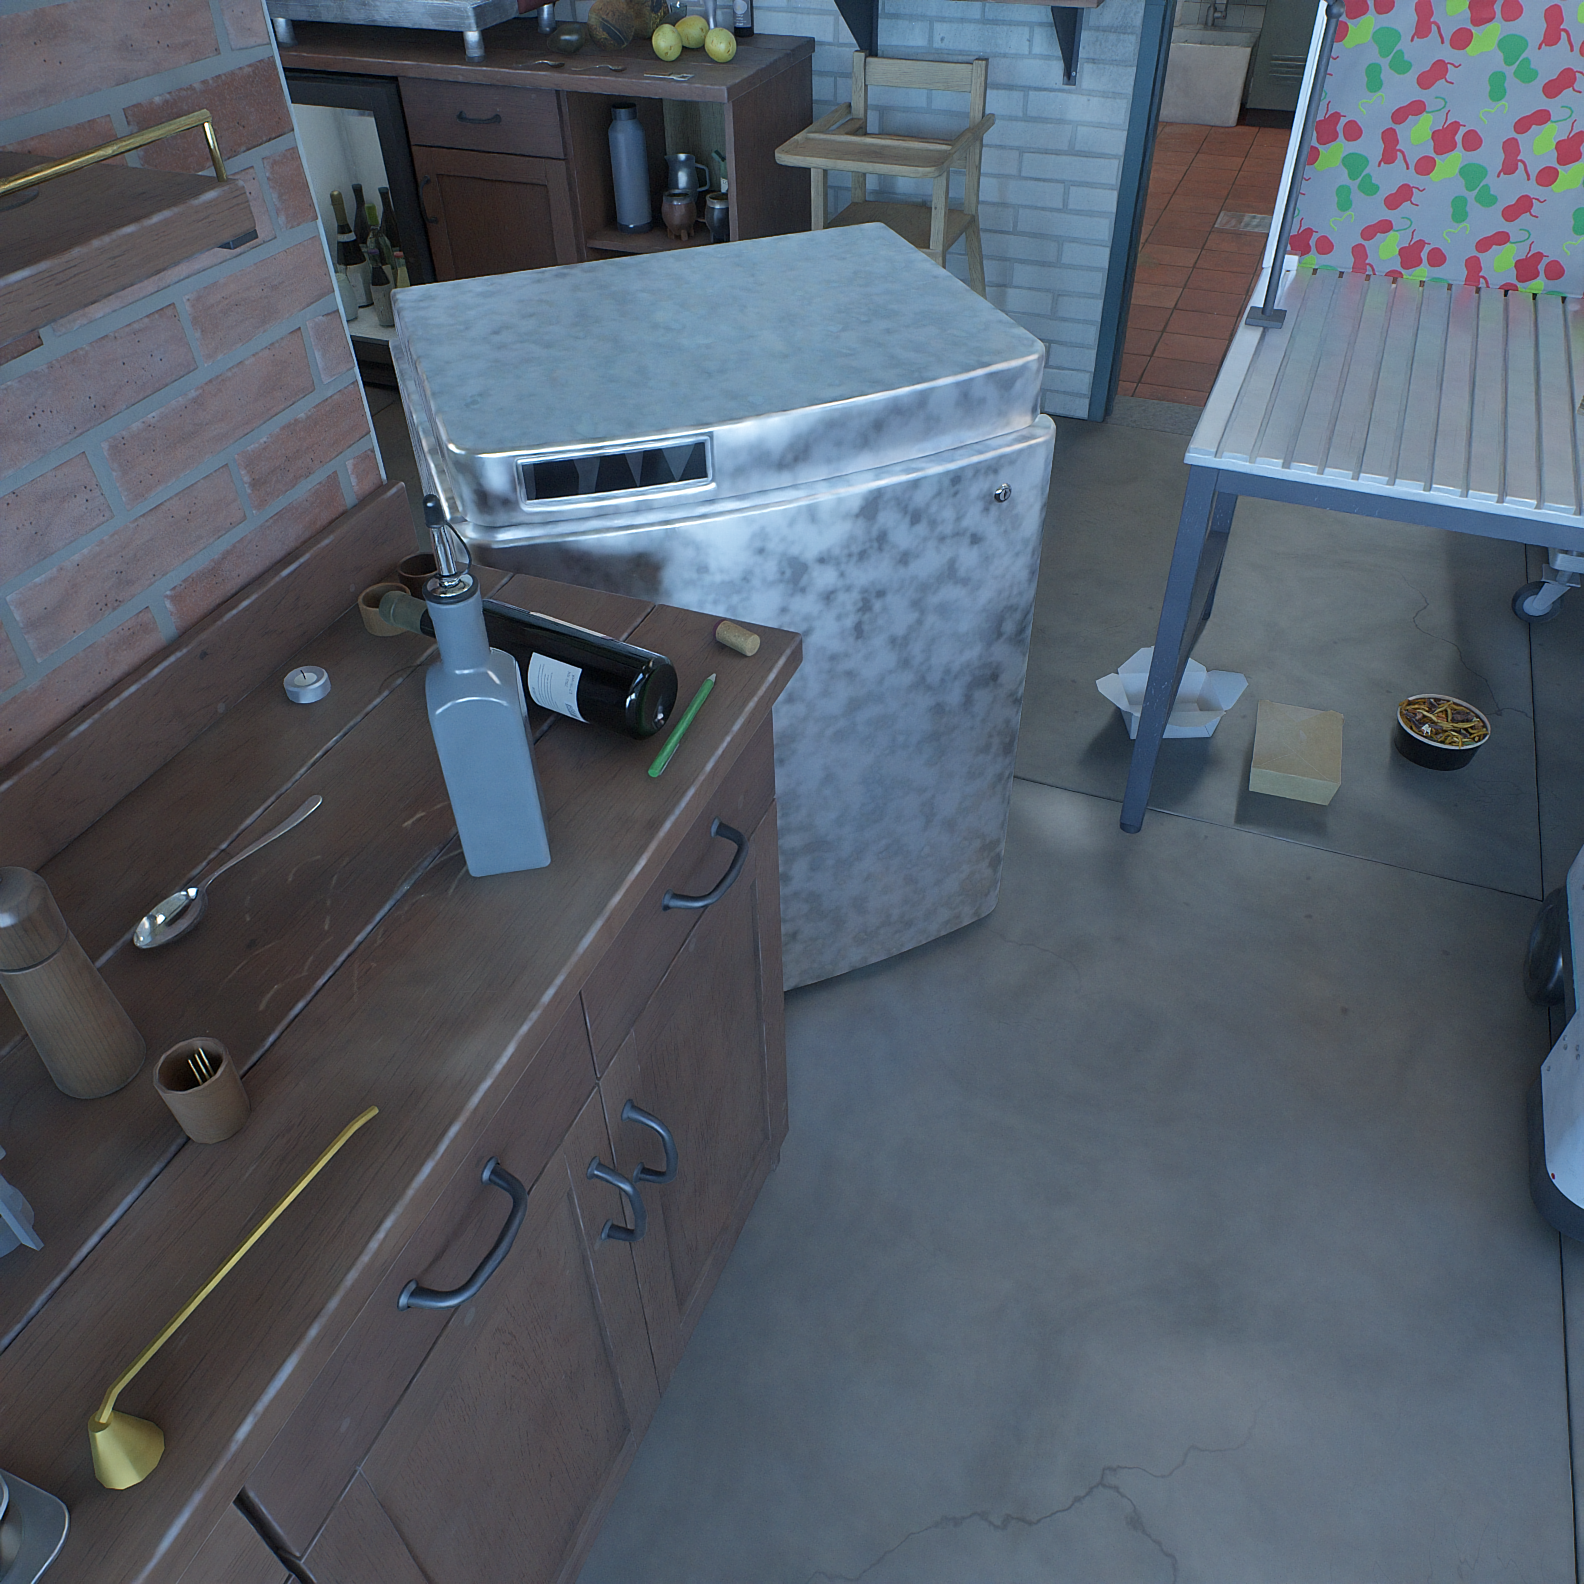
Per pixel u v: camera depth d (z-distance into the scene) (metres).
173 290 1.005
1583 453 1.776
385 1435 0.858
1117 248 3.269
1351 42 2.113
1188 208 4.974
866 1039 1.967
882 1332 1.619
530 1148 0.966
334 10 3.073
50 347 0.918
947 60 3.146
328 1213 0.757
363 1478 0.843
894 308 1.632
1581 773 2.409
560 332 1.591
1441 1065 1.913
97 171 0.781
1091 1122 1.848
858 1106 1.876
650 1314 1.341
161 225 0.718
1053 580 2.953
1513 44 2.032
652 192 3.517
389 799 1.037
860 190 3.272
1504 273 2.230
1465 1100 1.865
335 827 1.013
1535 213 2.159
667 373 1.491
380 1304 0.810
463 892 0.956
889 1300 1.651
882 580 1.563
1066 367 3.514
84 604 0.993
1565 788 2.378
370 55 3.139
